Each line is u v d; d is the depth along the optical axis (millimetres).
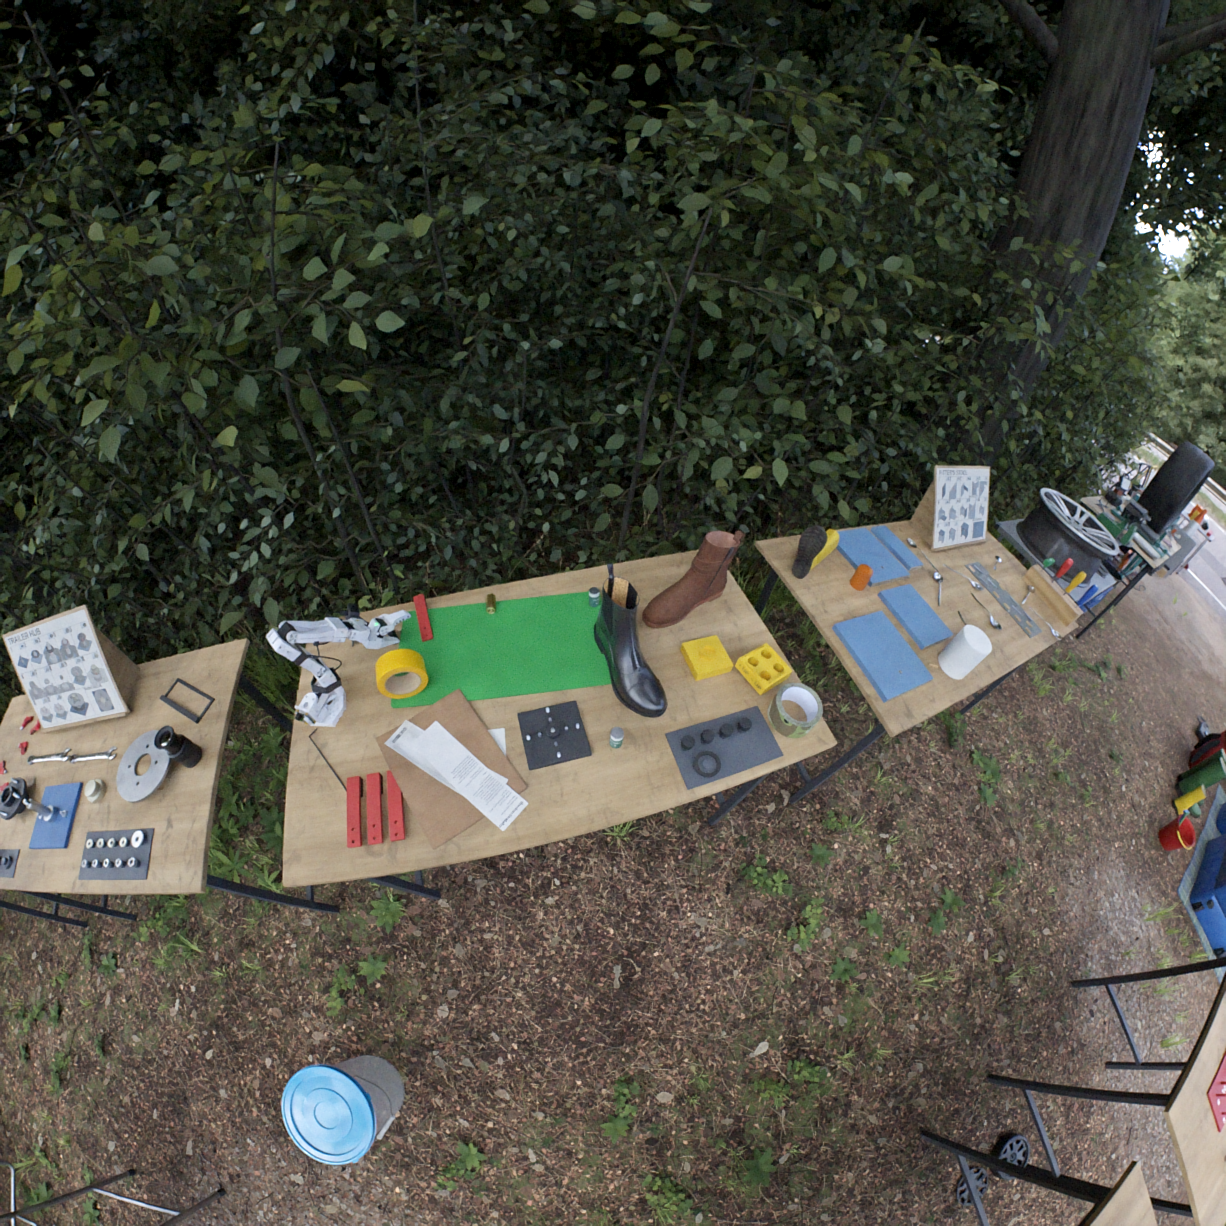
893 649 1013
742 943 1159
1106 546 1266
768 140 1054
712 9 1150
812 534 1084
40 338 496
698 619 1077
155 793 655
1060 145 765
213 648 934
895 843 1356
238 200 717
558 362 1678
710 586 1062
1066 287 1161
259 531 1192
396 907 1161
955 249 1335
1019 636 1090
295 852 643
